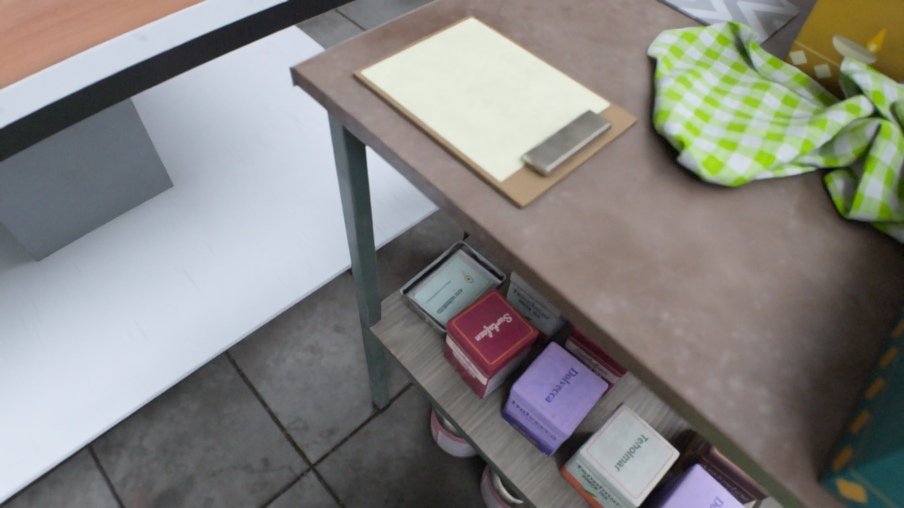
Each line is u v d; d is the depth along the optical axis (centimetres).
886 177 32.2
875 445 20.8
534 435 60.0
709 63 42.3
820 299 29.6
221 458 92.7
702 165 33.2
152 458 91.8
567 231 31.7
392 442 96.1
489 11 45.3
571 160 34.6
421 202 99.3
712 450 52.9
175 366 78.5
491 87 38.6
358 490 91.0
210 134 107.4
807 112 37.9
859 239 32.5
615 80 40.5
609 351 28.7
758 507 91.0
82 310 83.0
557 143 34.3
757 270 30.6
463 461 94.7
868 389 25.5
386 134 35.9
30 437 70.7
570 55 42.1
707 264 30.7
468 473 93.5
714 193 34.1
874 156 31.4
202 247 91.2
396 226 95.7
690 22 46.3
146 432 94.4
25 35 37.6
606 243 31.3
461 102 37.5
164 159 102.9
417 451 95.3
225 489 89.6
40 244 86.0
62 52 36.3
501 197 33.0
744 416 25.4
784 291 29.9
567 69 41.0
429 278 74.3
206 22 41.8
